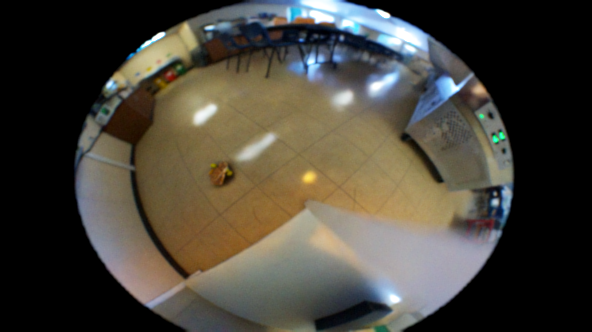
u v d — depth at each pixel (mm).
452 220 484
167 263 356
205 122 726
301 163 635
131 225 299
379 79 948
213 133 695
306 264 311
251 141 670
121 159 438
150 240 395
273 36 1023
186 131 716
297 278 294
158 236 499
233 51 1148
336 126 693
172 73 1121
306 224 348
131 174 568
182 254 481
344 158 641
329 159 640
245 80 871
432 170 622
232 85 855
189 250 498
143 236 353
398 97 841
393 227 57
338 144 661
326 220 167
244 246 530
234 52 1199
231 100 779
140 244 265
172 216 556
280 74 884
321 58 1099
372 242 60
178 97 915
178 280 278
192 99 845
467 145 194
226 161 643
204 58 930
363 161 637
